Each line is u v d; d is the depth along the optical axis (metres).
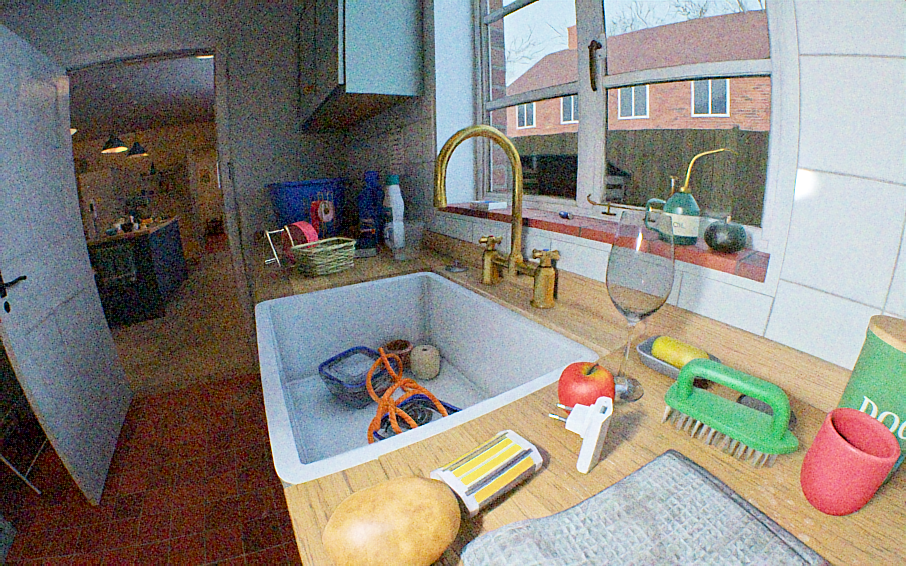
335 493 0.277
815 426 0.272
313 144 1.904
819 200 0.284
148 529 0.903
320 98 1.199
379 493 0.215
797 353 0.327
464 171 1.167
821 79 0.239
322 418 0.715
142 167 4.744
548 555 0.191
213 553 0.886
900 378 0.152
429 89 1.065
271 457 1.390
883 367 0.172
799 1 0.223
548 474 0.294
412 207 1.315
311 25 1.233
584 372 0.366
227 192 1.716
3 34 0.507
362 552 0.178
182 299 3.448
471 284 0.844
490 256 0.814
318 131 1.818
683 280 0.487
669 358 0.426
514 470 0.271
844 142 0.238
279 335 0.801
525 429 0.357
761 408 0.318
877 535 0.123
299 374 0.851
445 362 0.944
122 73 2.158
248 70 1.584
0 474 0.836
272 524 1.052
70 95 2.133
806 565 0.130
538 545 0.200
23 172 0.799
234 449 1.412
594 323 0.609
